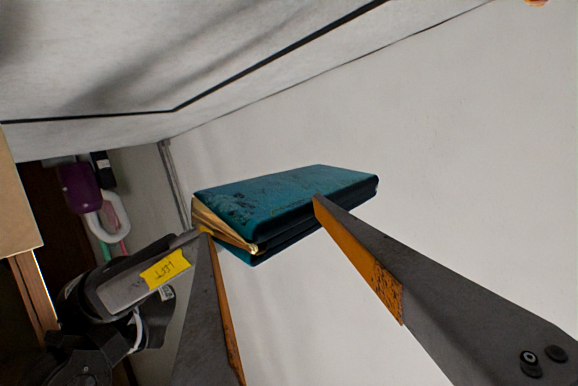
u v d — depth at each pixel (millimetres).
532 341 82
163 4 209
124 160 1118
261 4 244
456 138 456
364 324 633
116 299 244
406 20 378
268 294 779
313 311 699
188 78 379
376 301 600
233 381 89
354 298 632
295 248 684
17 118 360
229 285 864
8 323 3410
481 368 80
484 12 397
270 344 823
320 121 577
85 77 295
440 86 452
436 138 469
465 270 490
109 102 392
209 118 705
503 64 399
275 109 630
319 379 744
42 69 256
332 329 683
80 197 912
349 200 227
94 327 323
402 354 593
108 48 250
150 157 1013
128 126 563
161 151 858
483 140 434
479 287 100
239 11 246
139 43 255
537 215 416
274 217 153
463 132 449
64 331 330
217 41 292
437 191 485
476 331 87
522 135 405
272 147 654
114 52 259
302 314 723
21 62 236
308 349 742
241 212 153
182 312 1140
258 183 203
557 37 367
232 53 334
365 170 547
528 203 418
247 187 192
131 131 616
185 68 342
